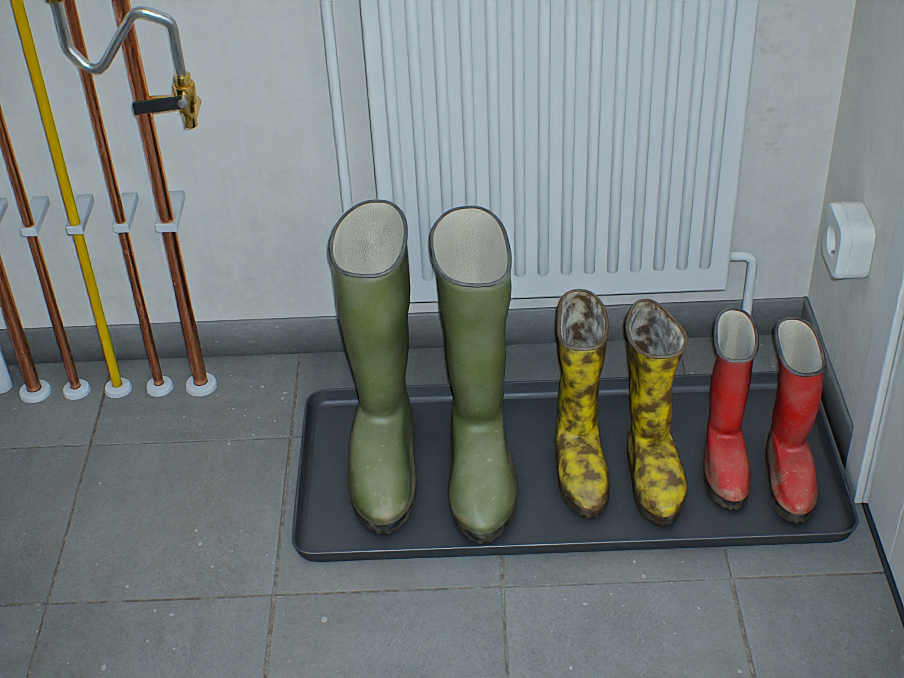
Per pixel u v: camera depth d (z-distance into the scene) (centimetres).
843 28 181.9
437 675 166.9
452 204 187.2
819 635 169.4
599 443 188.0
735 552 180.4
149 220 199.9
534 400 204.3
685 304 210.6
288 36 181.4
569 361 178.0
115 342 213.6
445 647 170.2
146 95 177.5
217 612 175.9
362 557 180.5
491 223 179.8
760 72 185.9
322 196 197.7
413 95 175.9
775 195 198.9
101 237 201.7
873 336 173.5
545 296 198.1
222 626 174.1
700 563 179.2
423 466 194.4
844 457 190.8
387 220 184.6
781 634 169.7
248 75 185.0
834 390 194.7
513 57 172.9
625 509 186.4
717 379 182.6
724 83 175.4
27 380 208.0
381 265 188.6
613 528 183.8
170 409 206.7
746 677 165.0
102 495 193.1
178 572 181.4
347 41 182.0
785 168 195.9
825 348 201.1
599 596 175.5
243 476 194.9
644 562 179.7
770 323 213.3
